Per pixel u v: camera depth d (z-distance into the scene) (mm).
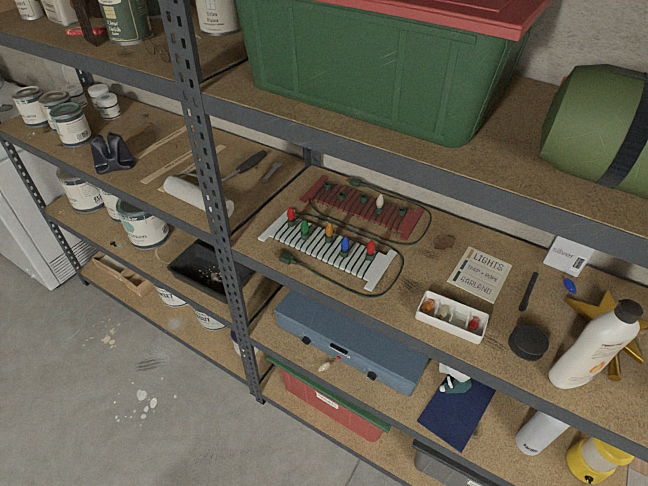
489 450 1125
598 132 504
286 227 1126
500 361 854
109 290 2050
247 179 1303
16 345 1916
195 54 781
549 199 560
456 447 1127
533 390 807
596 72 520
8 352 1886
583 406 782
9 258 2232
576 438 1147
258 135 1463
